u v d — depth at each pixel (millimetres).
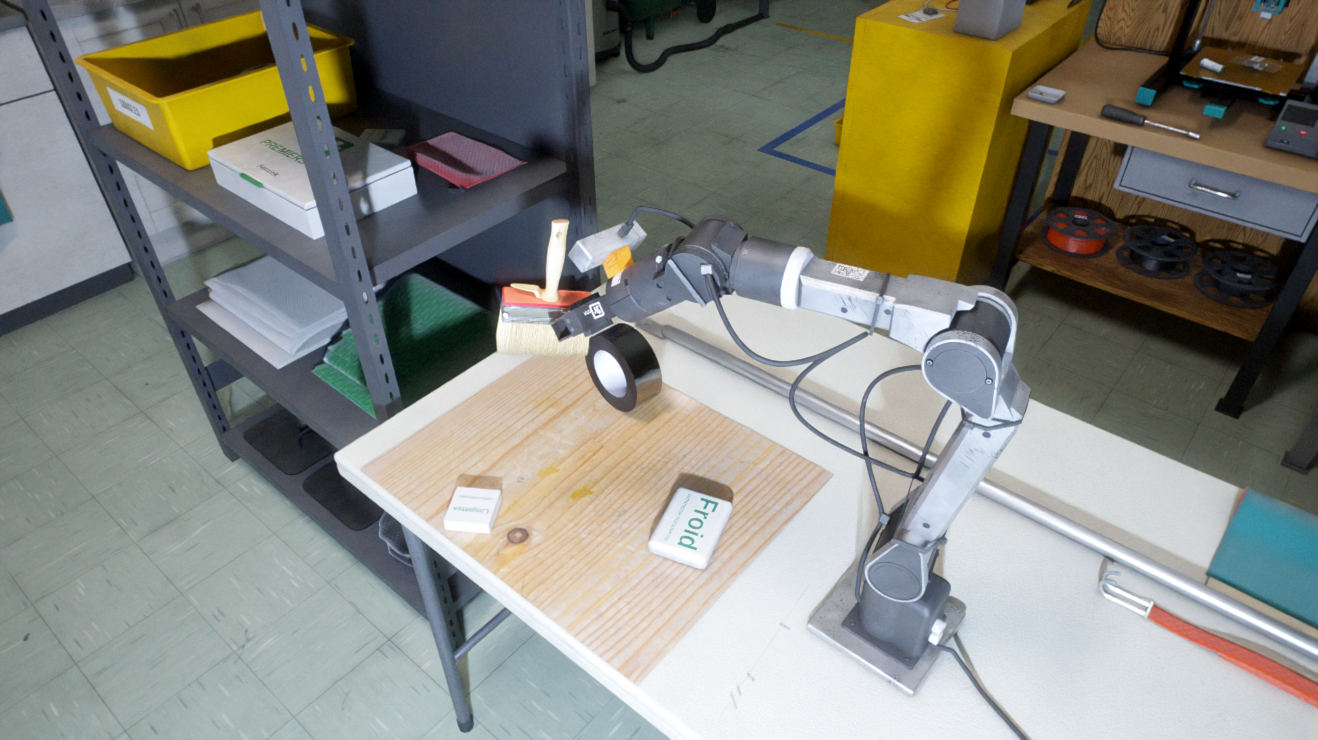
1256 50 2405
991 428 738
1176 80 2325
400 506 1165
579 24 1381
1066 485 1182
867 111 2550
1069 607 1029
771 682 956
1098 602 1034
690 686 953
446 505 1160
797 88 4259
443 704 1732
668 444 1248
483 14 1518
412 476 1203
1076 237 2575
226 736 1684
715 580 1061
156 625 1882
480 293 1986
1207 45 2474
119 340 2690
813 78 4361
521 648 1830
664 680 959
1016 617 1019
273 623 1883
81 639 1856
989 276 2931
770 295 788
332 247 1209
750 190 3430
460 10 1553
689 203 3350
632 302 883
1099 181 2851
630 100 4157
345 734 1685
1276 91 2058
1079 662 972
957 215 2524
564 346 1000
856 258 2837
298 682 1773
